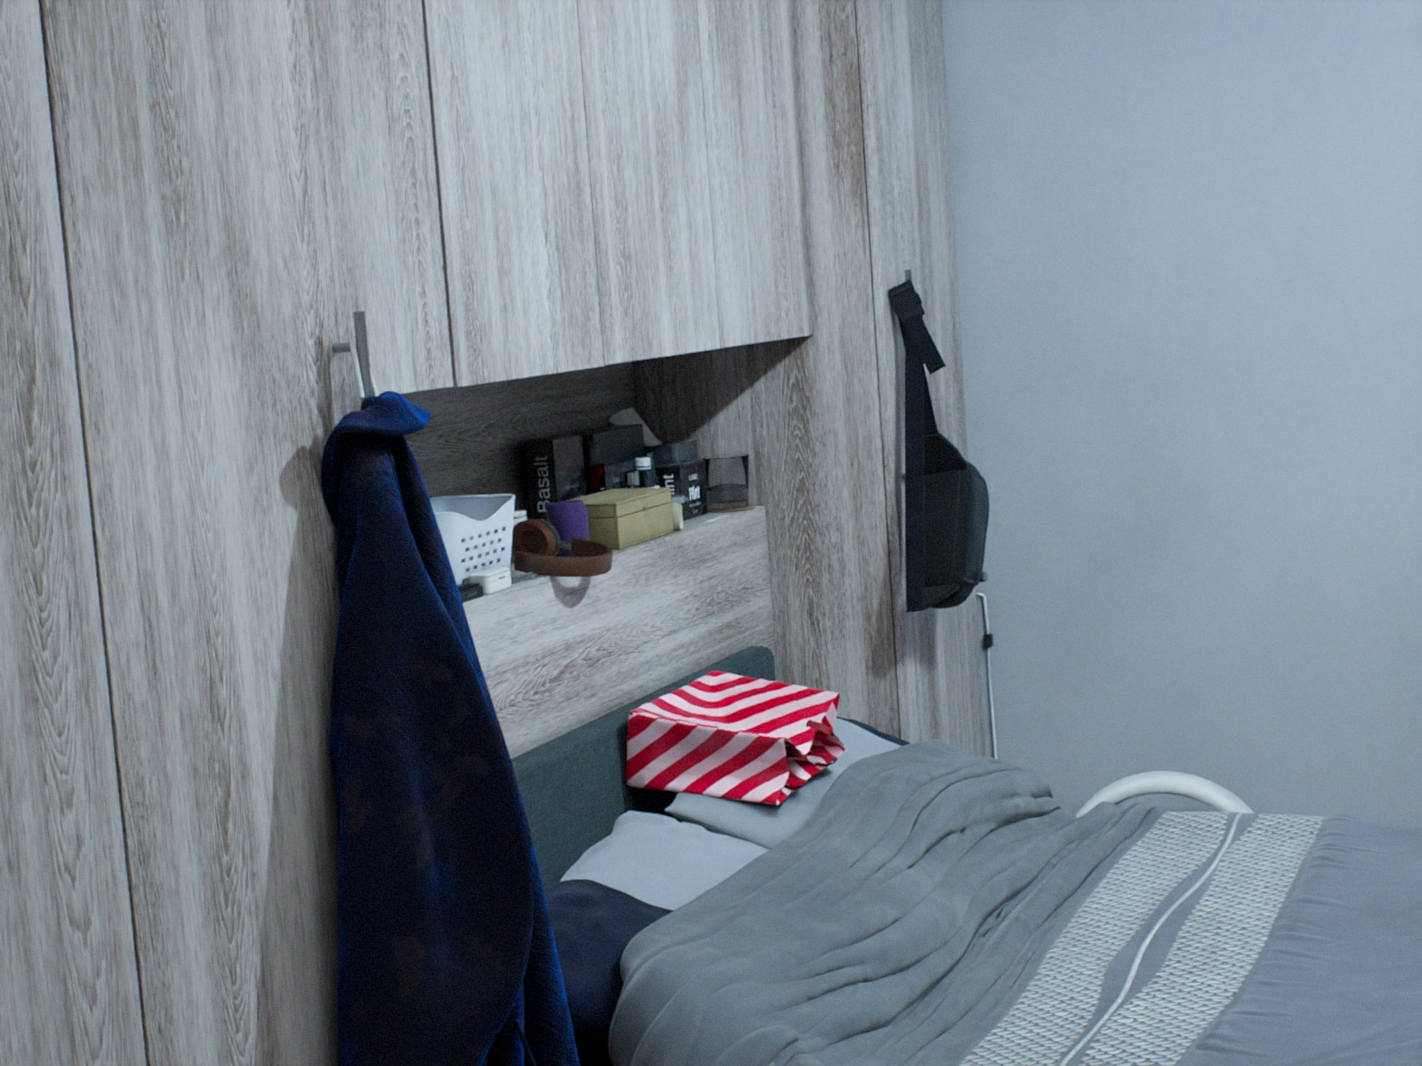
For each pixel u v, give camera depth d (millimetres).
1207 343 4047
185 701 2002
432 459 3347
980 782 3292
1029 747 4279
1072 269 4127
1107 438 4142
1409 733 3995
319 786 2194
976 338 4216
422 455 3320
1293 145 3944
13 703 1796
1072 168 4103
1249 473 4048
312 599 2190
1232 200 3997
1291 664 4062
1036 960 2875
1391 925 2887
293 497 2164
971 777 3325
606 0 3126
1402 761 4006
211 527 2042
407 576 2173
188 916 1999
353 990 2135
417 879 2136
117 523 1920
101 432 1903
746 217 3582
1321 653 4038
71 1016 1852
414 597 2172
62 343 1860
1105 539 4168
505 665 3050
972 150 4172
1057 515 4198
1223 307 4028
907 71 3944
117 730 1914
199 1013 2011
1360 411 3957
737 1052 2387
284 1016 2132
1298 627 4048
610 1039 2422
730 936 2627
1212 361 4048
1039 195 4134
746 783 3161
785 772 3159
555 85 2977
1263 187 3973
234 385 2079
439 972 2140
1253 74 3955
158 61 1985
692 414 3965
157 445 1973
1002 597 4261
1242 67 3961
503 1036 2261
